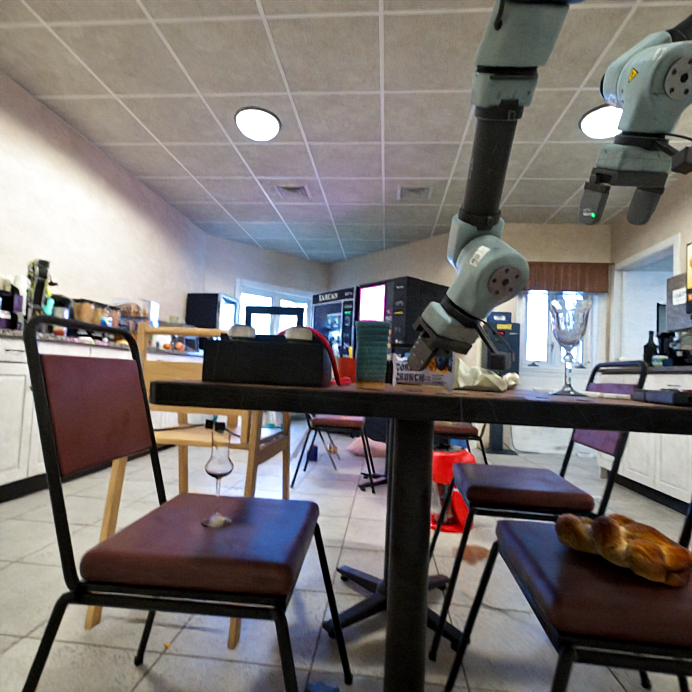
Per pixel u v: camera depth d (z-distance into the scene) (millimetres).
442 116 3018
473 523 2312
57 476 724
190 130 3350
